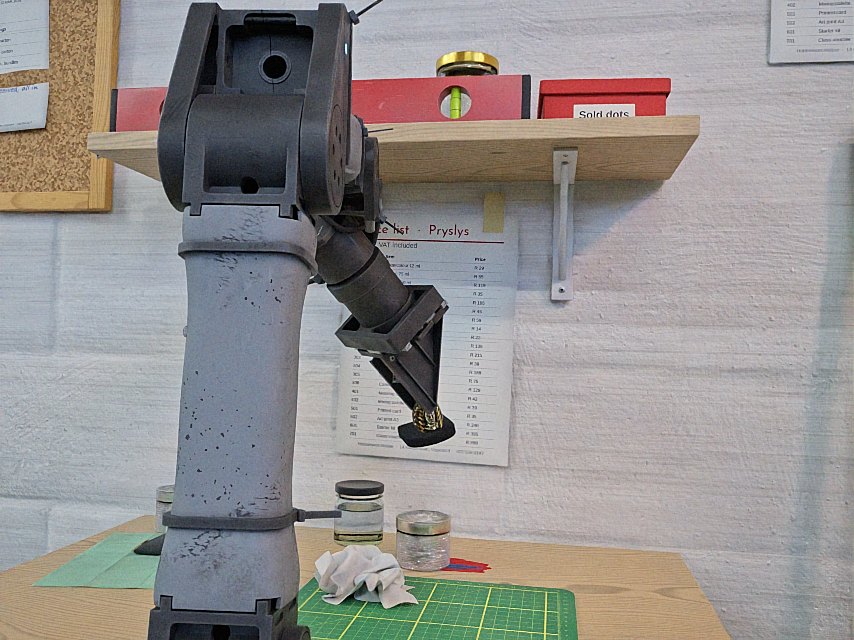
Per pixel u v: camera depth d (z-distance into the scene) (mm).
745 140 841
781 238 827
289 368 366
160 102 787
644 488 845
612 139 692
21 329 995
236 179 371
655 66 860
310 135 364
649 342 851
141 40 982
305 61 429
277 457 354
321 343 921
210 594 335
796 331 821
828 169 823
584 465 858
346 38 416
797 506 816
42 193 975
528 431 871
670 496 840
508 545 833
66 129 978
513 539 872
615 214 863
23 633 547
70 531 969
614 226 863
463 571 731
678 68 856
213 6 405
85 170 971
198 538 342
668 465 842
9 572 688
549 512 863
